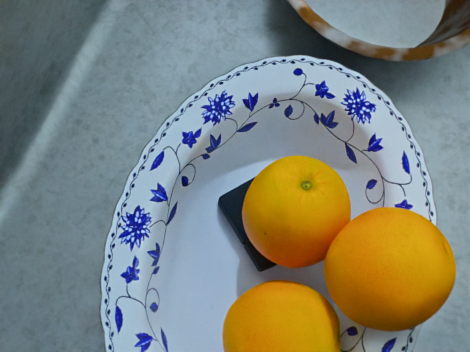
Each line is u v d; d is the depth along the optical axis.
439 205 0.404
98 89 0.418
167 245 0.366
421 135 0.418
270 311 0.314
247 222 0.335
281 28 0.438
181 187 0.366
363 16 0.444
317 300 0.323
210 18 0.438
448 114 0.424
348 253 0.296
